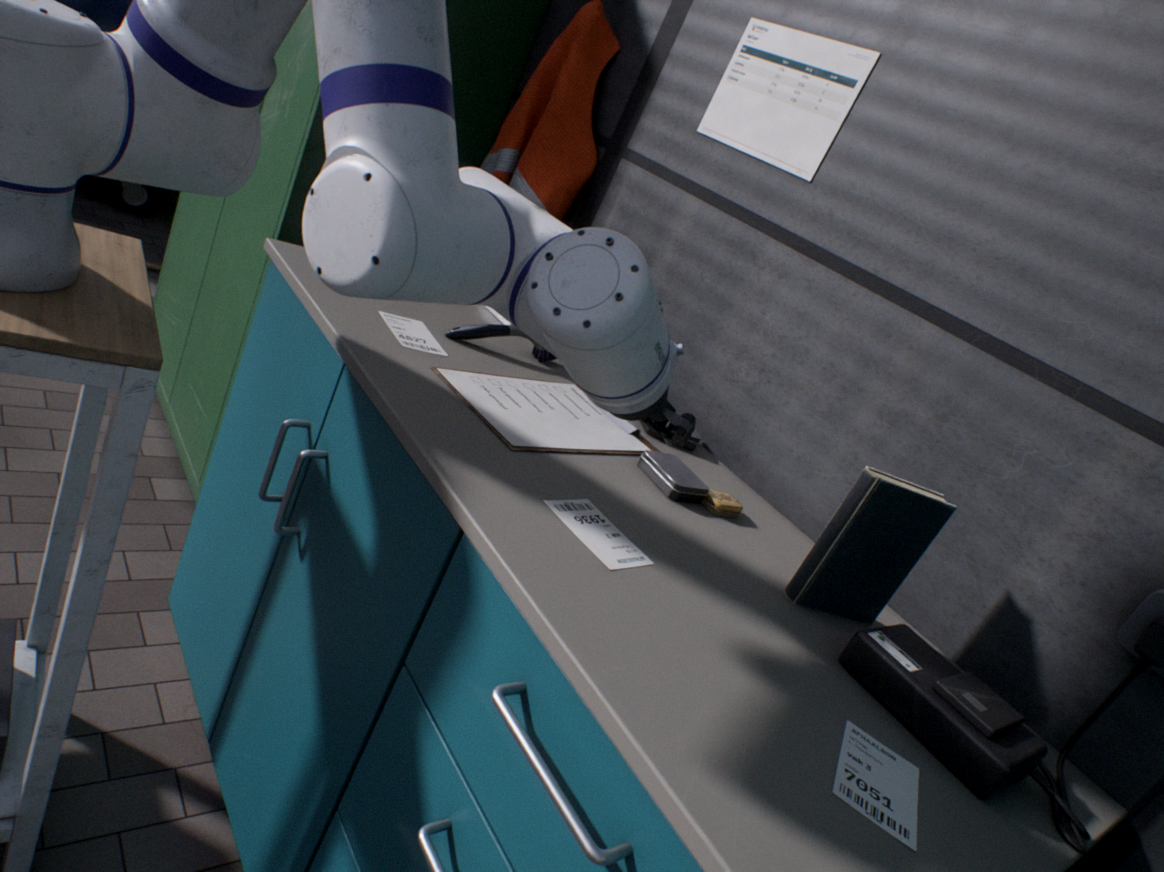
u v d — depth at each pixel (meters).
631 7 1.655
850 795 0.701
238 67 0.880
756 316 1.351
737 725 0.720
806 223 1.292
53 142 0.818
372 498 1.024
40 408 2.198
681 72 1.531
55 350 0.806
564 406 1.263
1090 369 0.972
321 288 1.262
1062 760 0.906
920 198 1.152
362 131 0.549
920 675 0.859
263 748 1.217
